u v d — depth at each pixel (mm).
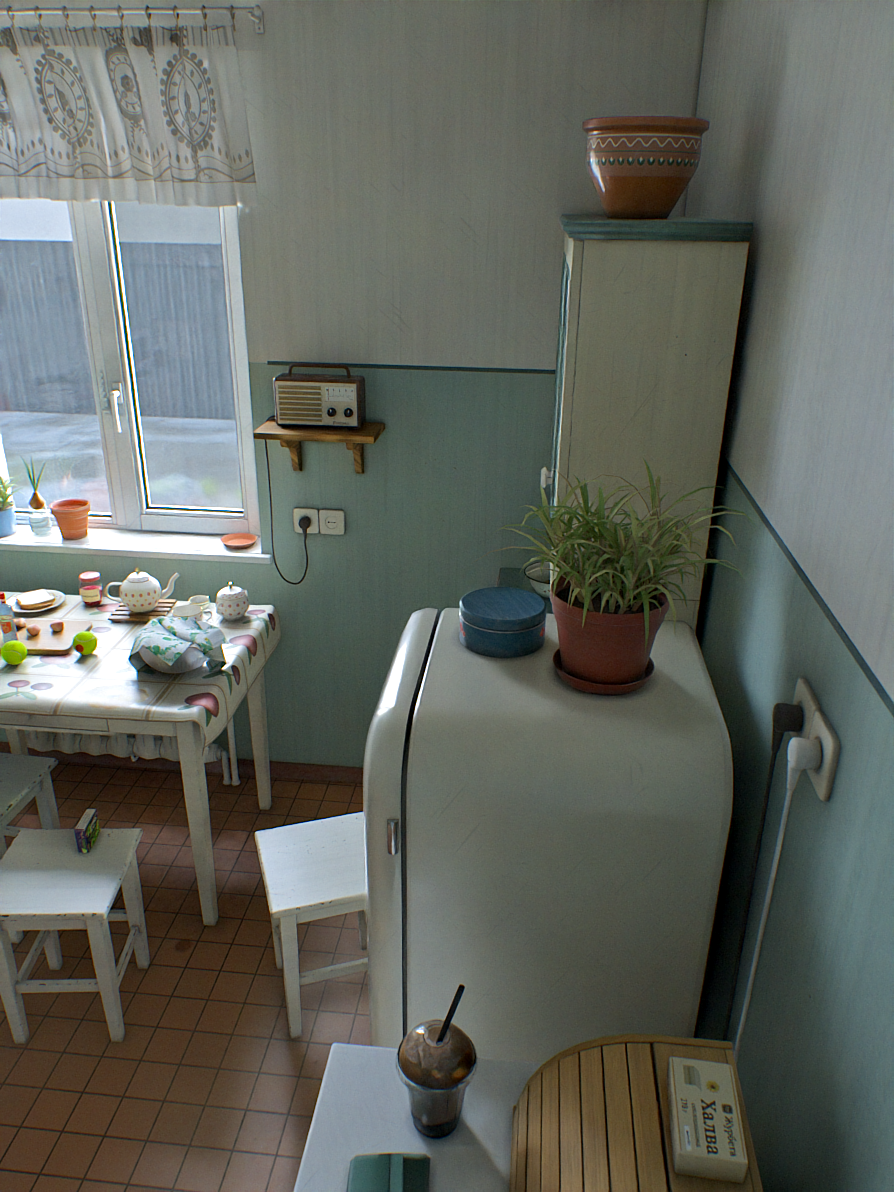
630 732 1333
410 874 1388
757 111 1653
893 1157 841
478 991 1469
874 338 1005
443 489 2865
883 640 932
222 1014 2373
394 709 1381
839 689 1055
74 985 2217
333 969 2269
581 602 1422
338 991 2447
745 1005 1261
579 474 1741
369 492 2894
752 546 1510
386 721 1366
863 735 973
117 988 2246
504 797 1316
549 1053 1508
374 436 2636
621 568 1315
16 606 2872
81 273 2879
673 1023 1453
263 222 2601
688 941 1383
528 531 2891
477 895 1390
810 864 1124
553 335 2643
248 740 3326
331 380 2636
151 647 2397
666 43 2326
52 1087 2171
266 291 2677
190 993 2434
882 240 997
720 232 1532
